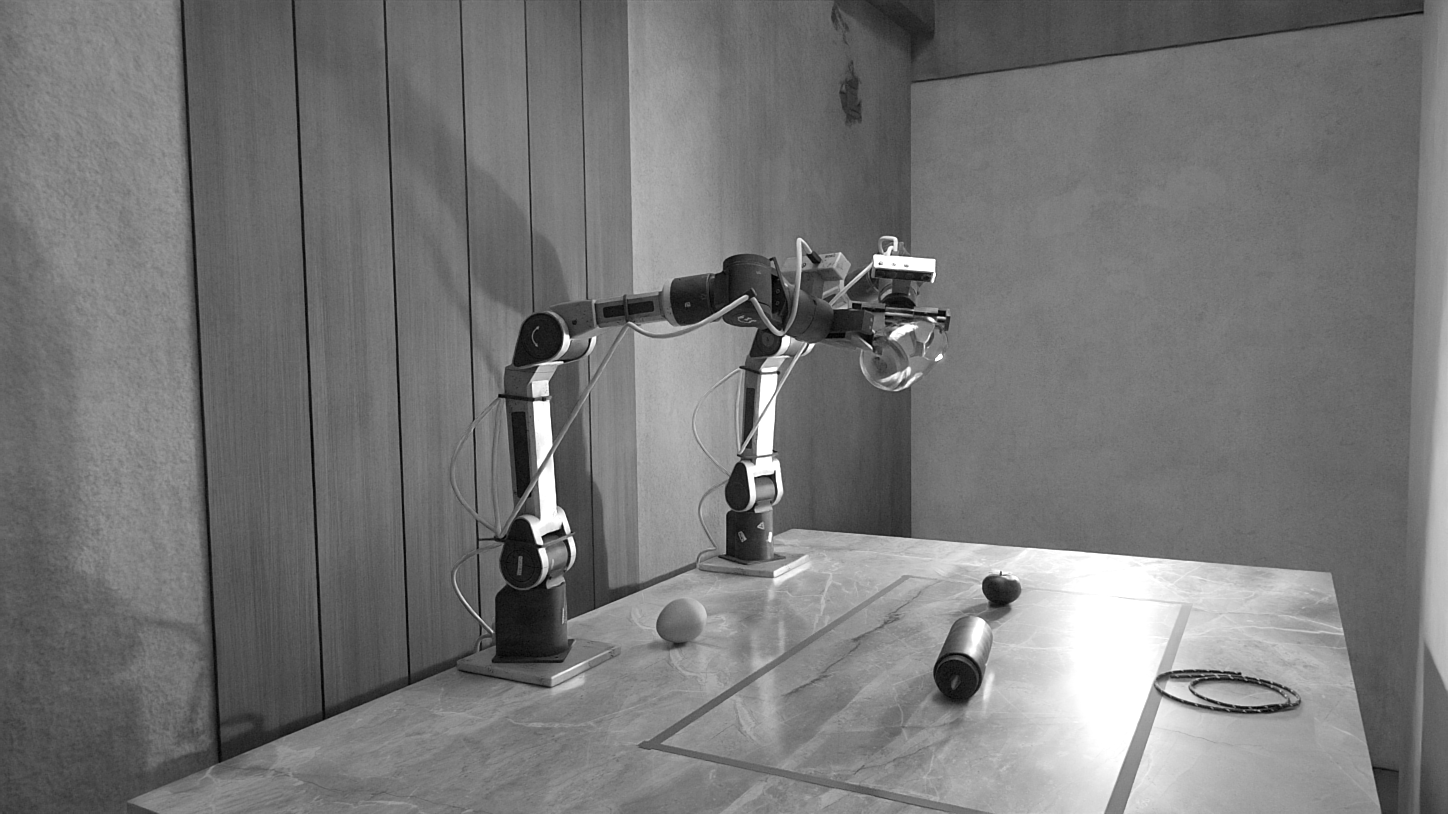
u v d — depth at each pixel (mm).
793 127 2578
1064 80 3163
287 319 1288
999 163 3276
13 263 1017
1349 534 2879
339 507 1365
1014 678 1239
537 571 1271
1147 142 3061
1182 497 3082
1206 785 940
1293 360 2916
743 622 1500
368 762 1019
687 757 1020
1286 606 1543
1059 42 3151
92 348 1086
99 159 1088
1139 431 3128
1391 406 2810
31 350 1033
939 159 3368
